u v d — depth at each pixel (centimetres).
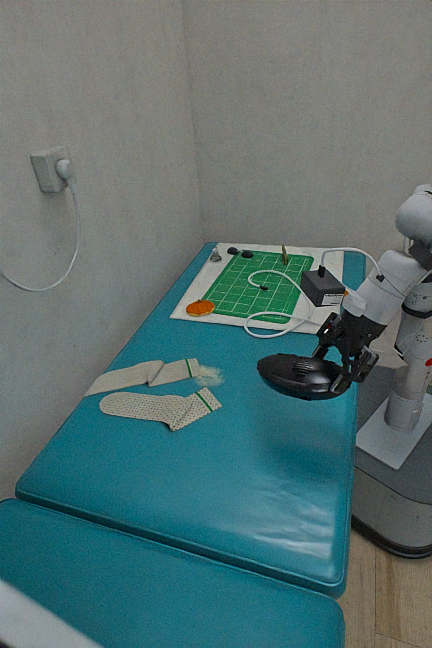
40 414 96.2
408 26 123.3
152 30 122.5
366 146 145.1
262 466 80.0
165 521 72.6
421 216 60.8
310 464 79.6
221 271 147.2
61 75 89.1
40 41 82.4
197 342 114.4
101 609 58.5
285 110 146.6
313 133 148.0
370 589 118.8
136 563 65.4
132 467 81.9
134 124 119.4
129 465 82.4
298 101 143.7
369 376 148.4
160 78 130.7
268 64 140.2
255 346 111.1
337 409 90.8
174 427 89.2
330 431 85.9
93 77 99.3
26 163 82.8
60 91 89.4
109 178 110.9
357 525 131.7
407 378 113.4
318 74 137.4
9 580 62.4
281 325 117.5
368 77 133.6
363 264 146.4
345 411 90.3
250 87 145.9
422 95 131.8
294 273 141.6
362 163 148.6
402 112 136.1
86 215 103.4
